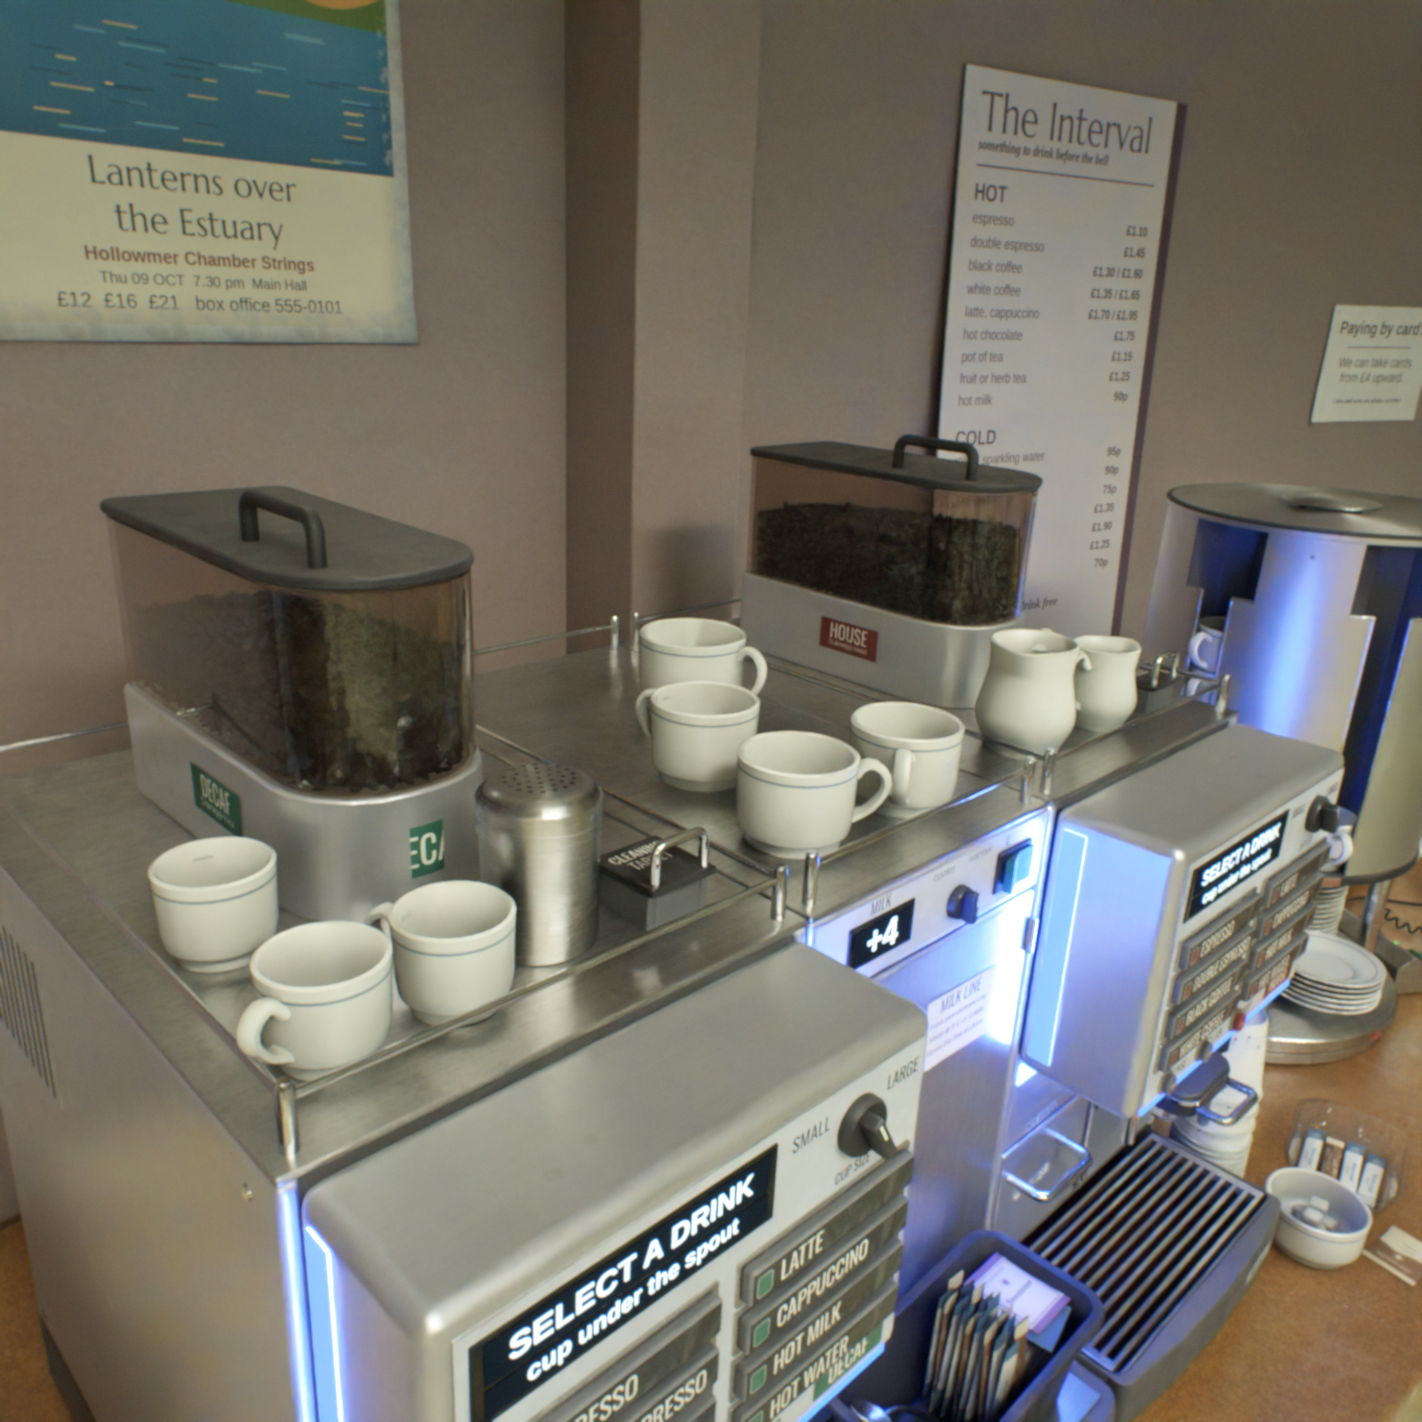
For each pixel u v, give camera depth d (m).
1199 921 0.885
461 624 1.384
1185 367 2.088
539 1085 0.560
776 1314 0.584
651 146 1.223
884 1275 0.657
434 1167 0.506
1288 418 2.266
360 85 1.132
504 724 0.990
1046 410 1.890
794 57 1.464
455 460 1.318
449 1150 0.516
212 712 0.742
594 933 0.661
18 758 1.080
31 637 1.061
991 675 0.963
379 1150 0.527
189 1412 0.676
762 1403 0.601
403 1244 0.466
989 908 0.865
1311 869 1.020
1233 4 1.878
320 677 0.644
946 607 1.068
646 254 1.256
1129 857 0.859
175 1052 0.563
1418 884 2.026
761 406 1.595
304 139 1.109
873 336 1.682
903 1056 0.621
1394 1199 1.307
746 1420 0.593
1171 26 1.826
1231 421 2.194
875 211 1.616
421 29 1.162
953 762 0.840
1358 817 1.418
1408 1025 1.625
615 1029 0.616
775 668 1.081
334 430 1.211
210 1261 0.581
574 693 1.072
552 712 1.022
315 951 0.576
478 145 1.234
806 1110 0.570
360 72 1.128
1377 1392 1.076
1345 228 2.169
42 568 1.052
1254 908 0.940
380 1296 0.451
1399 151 2.166
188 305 1.075
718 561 1.453
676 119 1.233
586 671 1.134
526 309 1.325
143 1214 0.660
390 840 0.666
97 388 1.046
